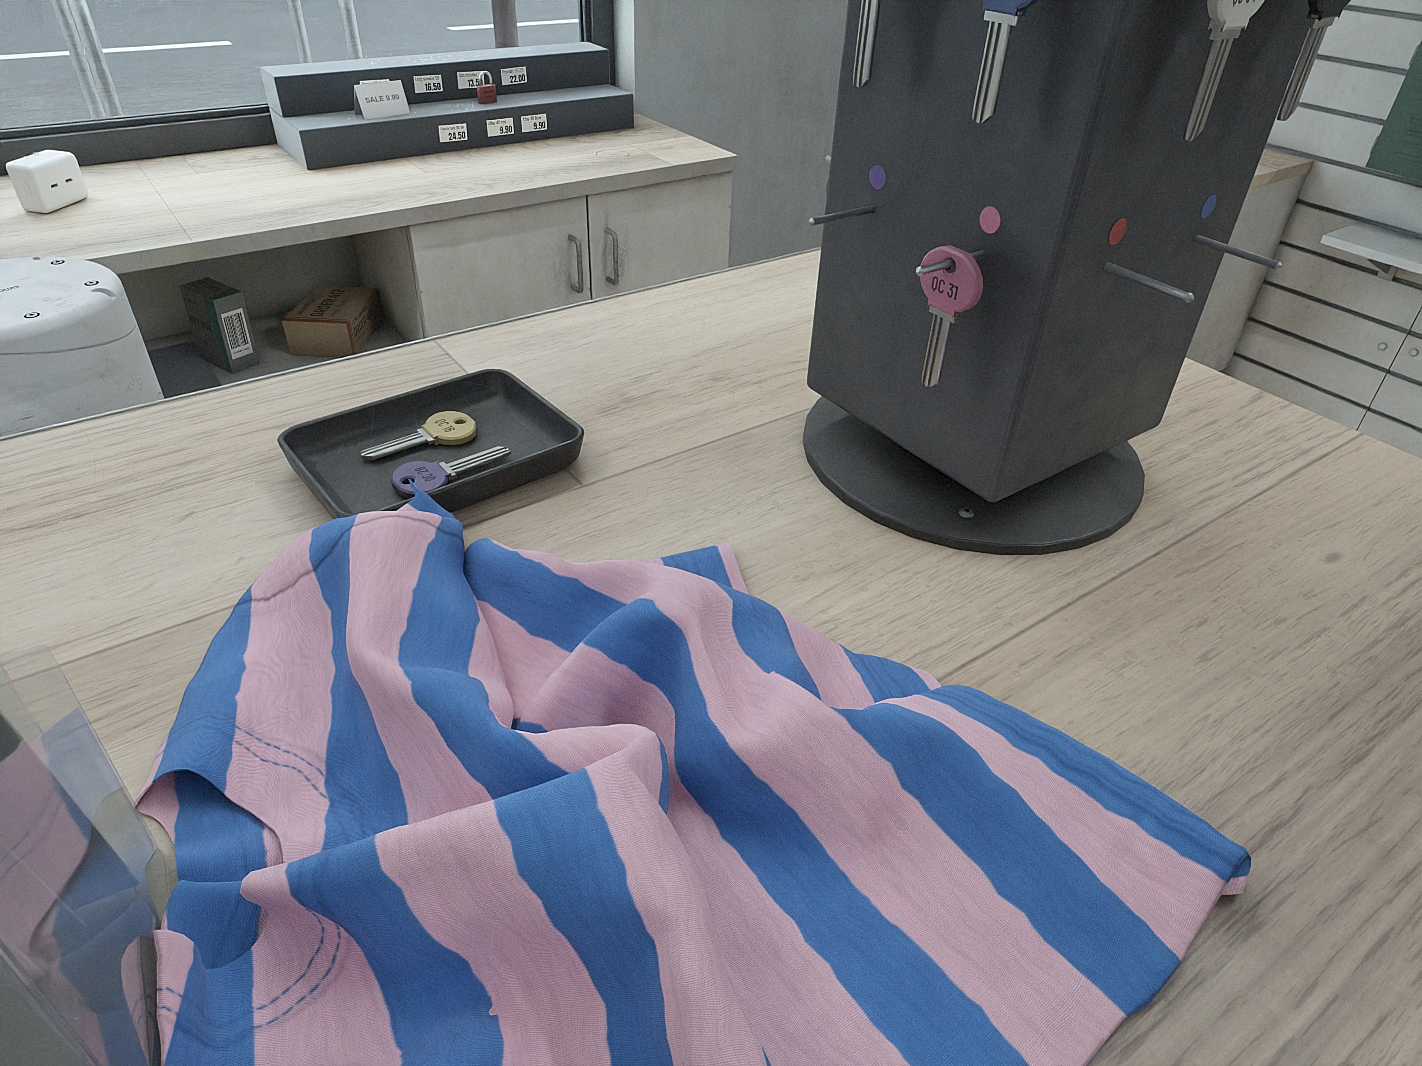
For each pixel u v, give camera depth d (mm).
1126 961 253
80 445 444
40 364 659
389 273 1760
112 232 1406
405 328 1793
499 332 561
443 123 1787
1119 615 375
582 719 305
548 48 1987
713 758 278
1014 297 343
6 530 390
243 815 282
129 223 1439
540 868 227
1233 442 491
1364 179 2077
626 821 230
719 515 419
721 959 220
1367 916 272
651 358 542
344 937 242
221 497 415
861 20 337
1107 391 395
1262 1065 237
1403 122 1872
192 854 263
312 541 353
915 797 279
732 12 2158
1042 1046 236
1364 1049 241
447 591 332
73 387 682
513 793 239
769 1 2200
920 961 250
